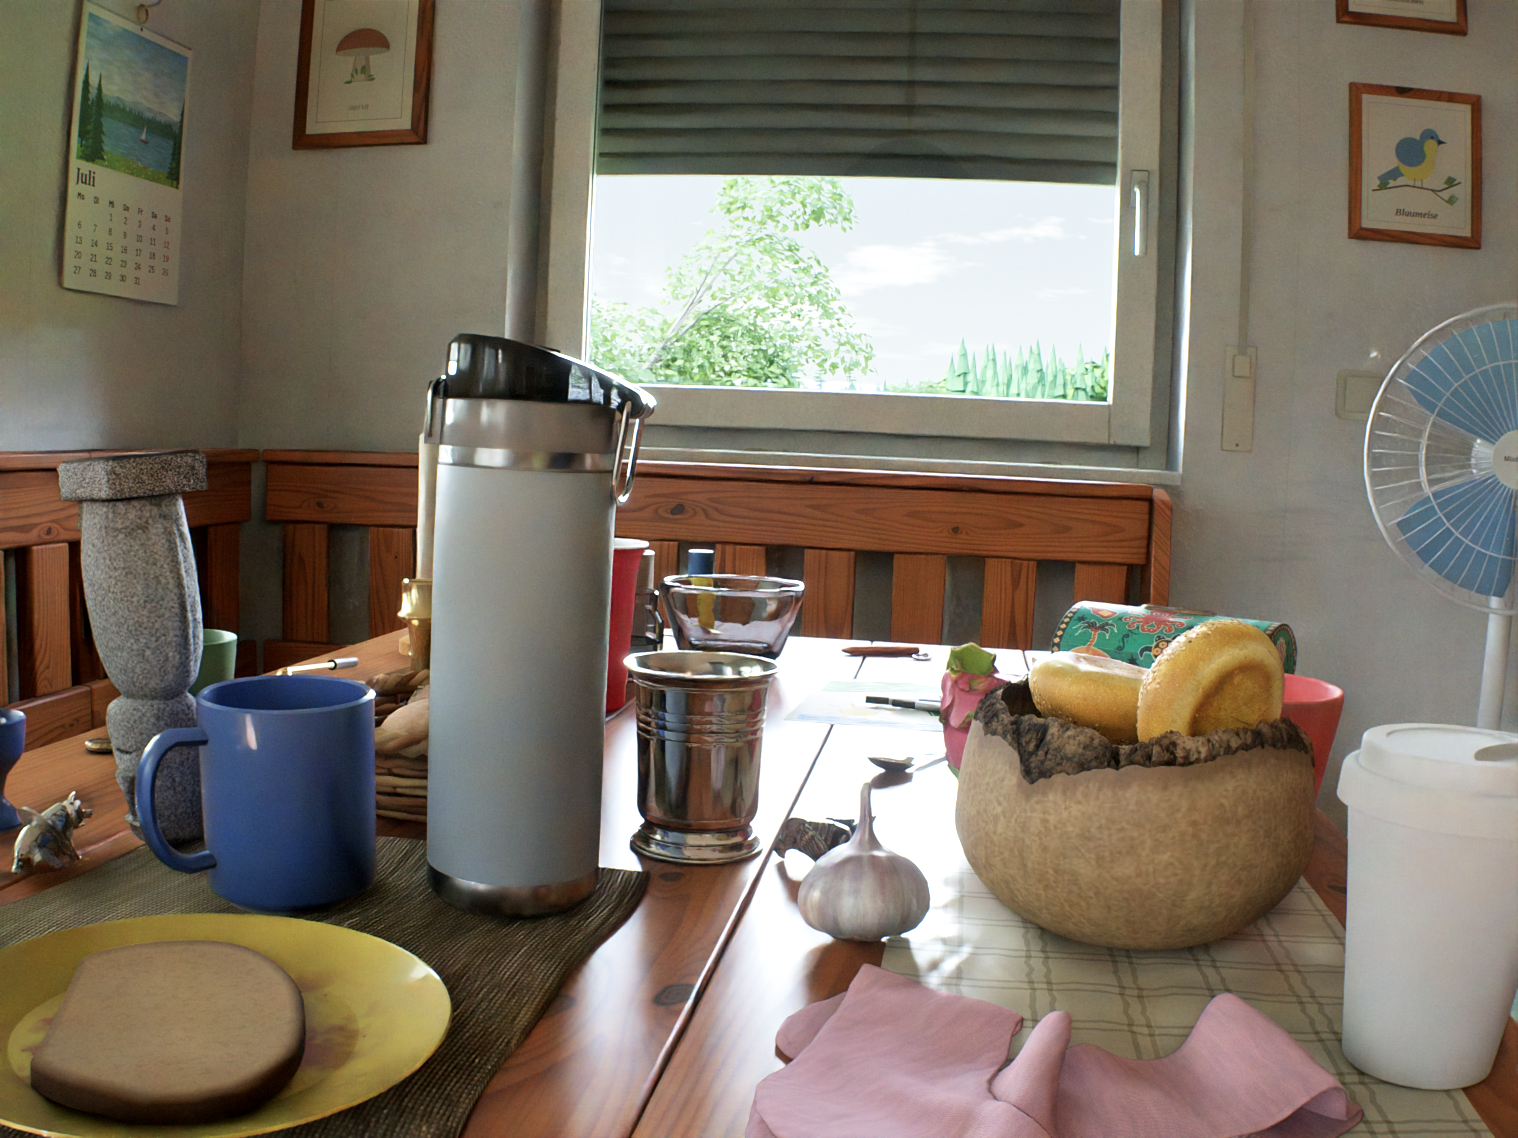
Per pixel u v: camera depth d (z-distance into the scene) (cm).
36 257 168.7
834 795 83.7
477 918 58.7
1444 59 190.1
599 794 60.2
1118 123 210.2
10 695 169.7
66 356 177.8
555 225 225.1
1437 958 42.1
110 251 183.8
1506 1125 40.2
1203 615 84.8
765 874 67.7
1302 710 67.2
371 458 212.8
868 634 214.0
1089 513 197.4
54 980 45.5
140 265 191.9
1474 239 190.8
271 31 220.0
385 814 73.5
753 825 76.4
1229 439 201.4
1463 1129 40.0
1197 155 198.3
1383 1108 42.0
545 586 56.0
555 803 57.5
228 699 60.7
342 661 115.8
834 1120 40.5
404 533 214.8
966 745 60.8
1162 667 53.5
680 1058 46.4
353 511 215.8
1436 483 197.3
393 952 49.9
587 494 56.6
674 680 67.4
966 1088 42.8
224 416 223.0
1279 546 202.4
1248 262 197.4
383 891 61.4
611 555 59.2
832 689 120.2
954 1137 39.5
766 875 67.5
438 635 57.6
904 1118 41.1
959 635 211.8
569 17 221.0
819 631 205.7
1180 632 83.1
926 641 203.3
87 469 61.0
